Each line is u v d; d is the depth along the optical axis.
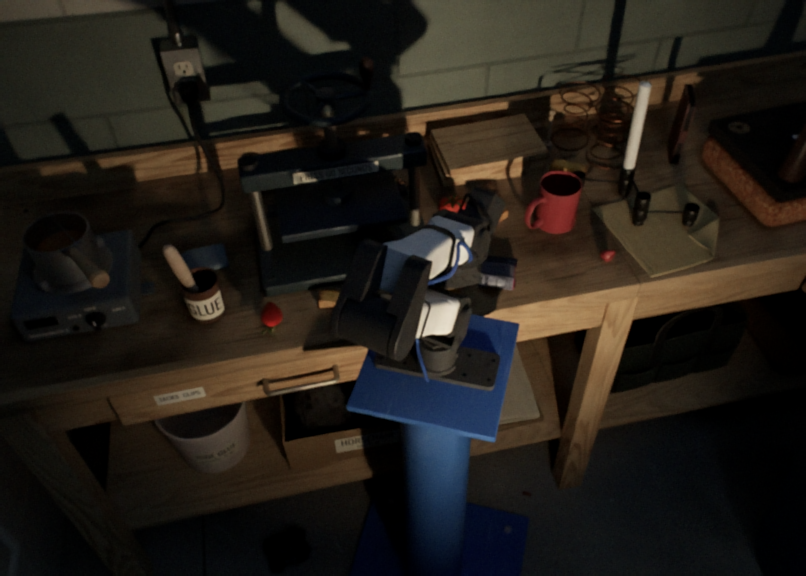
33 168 1.520
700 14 1.656
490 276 1.350
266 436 1.913
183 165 1.591
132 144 1.569
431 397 1.159
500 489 2.016
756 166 1.429
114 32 1.394
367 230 1.439
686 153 1.630
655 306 1.495
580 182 1.418
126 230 1.383
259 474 1.839
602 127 1.587
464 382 1.166
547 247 1.434
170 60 1.403
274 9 1.427
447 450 1.290
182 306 1.345
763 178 1.418
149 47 1.428
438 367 1.164
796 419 2.157
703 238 1.438
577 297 1.349
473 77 1.637
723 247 1.426
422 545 1.585
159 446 1.900
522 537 1.909
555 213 1.421
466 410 1.142
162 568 1.888
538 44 1.615
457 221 1.050
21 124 1.485
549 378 2.023
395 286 0.898
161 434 1.924
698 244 1.431
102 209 1.534
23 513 1.733
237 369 1.279
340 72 1.246
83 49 1.404
